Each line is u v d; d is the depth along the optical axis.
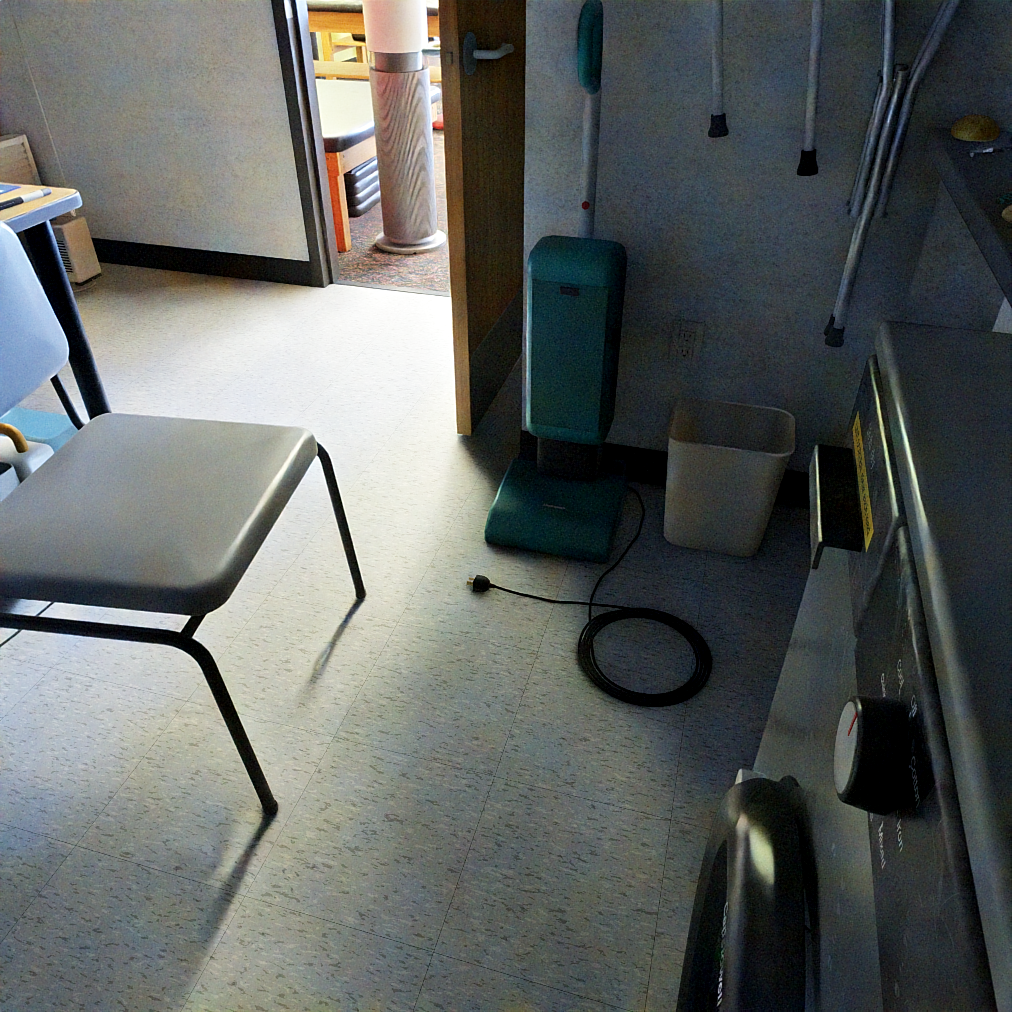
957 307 1.633
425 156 3.380
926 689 0.341
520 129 2.275
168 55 2.862
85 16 2.863
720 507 1.815
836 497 0.550
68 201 1.592
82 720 1.502
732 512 1.814
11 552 1.185
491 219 2.149
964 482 0.419
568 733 1.483
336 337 2.848
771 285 1.764
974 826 0.270
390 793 1.381
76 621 1.142
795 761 0.641
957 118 1.501
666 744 1.465
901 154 1.558
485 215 2.093
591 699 1.547
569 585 1.808
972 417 0.473
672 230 1.755
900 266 1.672
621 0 1.538
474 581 1.778
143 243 3.338
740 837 0.555
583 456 1.948
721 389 1.934
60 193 1.603
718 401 1.876
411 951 1.172
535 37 1.614
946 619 0.340
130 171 3.165
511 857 1.289
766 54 1.525
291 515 2.012
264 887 1.247
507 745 1.461
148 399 2.482
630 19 1.552
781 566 1.864
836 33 1.477
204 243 3.260
